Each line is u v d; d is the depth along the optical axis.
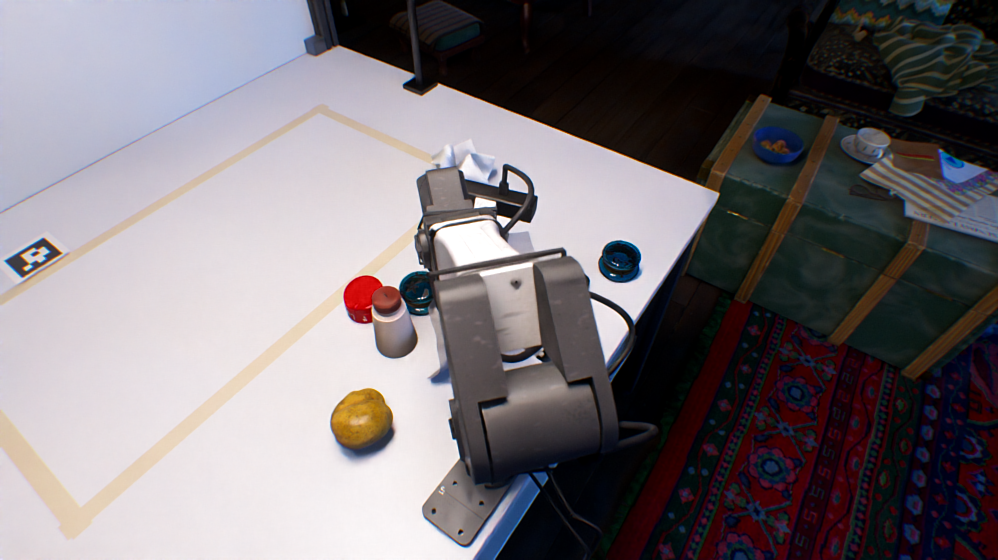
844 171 1.523
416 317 0.814
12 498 0.633
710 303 1.774
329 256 0.899
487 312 0.309
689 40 3.031
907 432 1.461
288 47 1.325
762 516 1.319
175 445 0.679
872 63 1.863
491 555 1.061
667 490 1.363
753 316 1.728
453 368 0.302
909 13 1.966
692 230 0.939
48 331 0.797
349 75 1.298
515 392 0.312
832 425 1.477
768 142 1.541
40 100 0.950
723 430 1.469
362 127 1.149
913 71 1.785
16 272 0.876
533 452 0.306
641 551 1.268
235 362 0.762
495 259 0.345
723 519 1.315
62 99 0.977
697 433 1.464
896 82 1.795
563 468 0.348
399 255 0.900
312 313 0.819
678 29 3.124
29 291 0.849
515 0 2.735
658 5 3.349
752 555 1.260
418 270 0.877
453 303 0.307
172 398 0.724
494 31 3.102
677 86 2.693
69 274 0.873
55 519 0.618
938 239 1.341
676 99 2.612
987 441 1.440
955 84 1.719
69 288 0.853
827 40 2.013
